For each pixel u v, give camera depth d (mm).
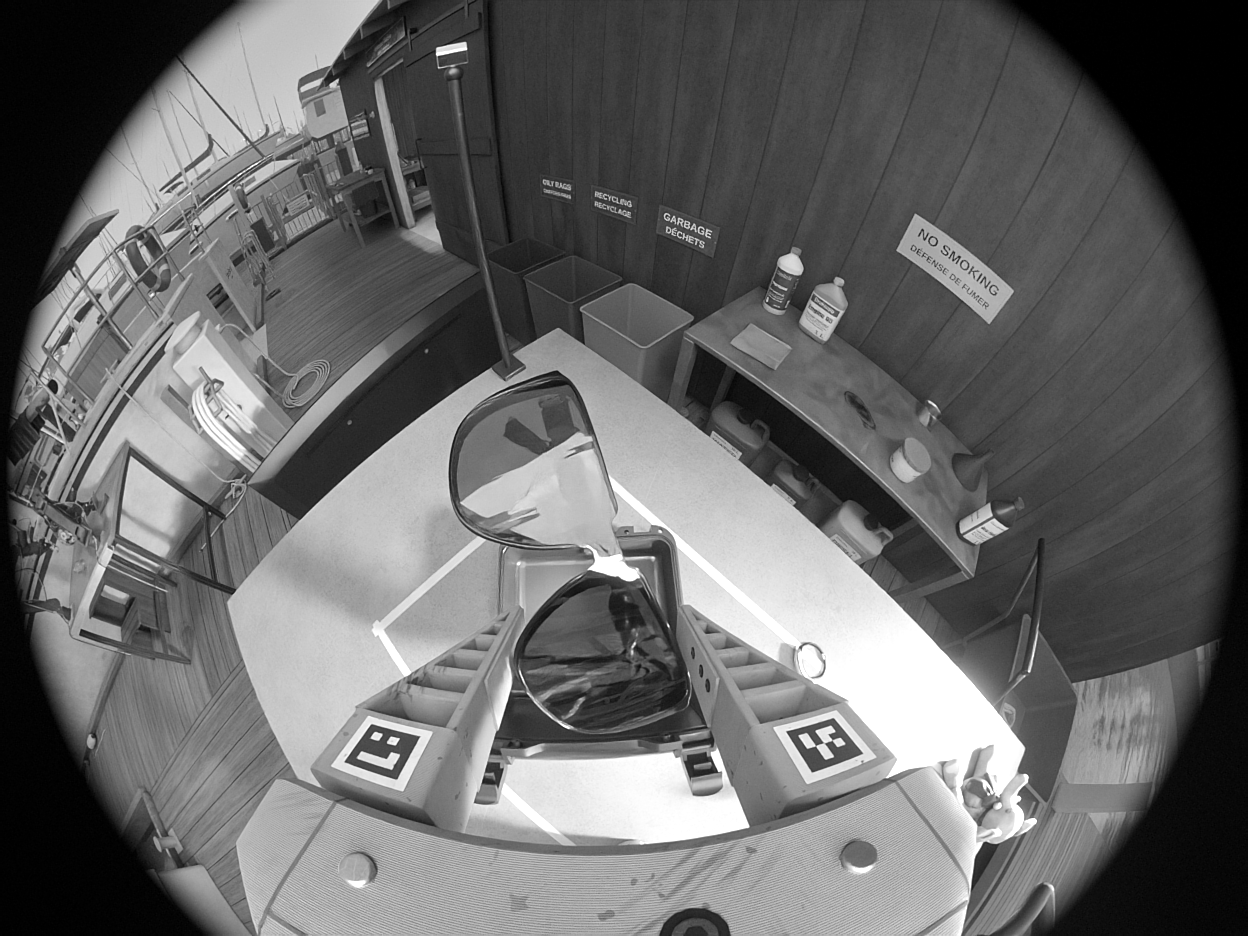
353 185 2251
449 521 592
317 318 2226
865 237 740
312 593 493
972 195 400
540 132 1172
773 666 87
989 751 341
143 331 1085
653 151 978
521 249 1750
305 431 840
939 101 270
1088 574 520
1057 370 457
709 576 577
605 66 733
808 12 261
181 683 729
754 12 336
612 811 384
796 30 334
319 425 879
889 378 951
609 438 695
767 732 60
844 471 1412
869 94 389
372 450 1155
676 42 542
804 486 1286
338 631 470
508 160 1440
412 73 1059
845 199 696
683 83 677
